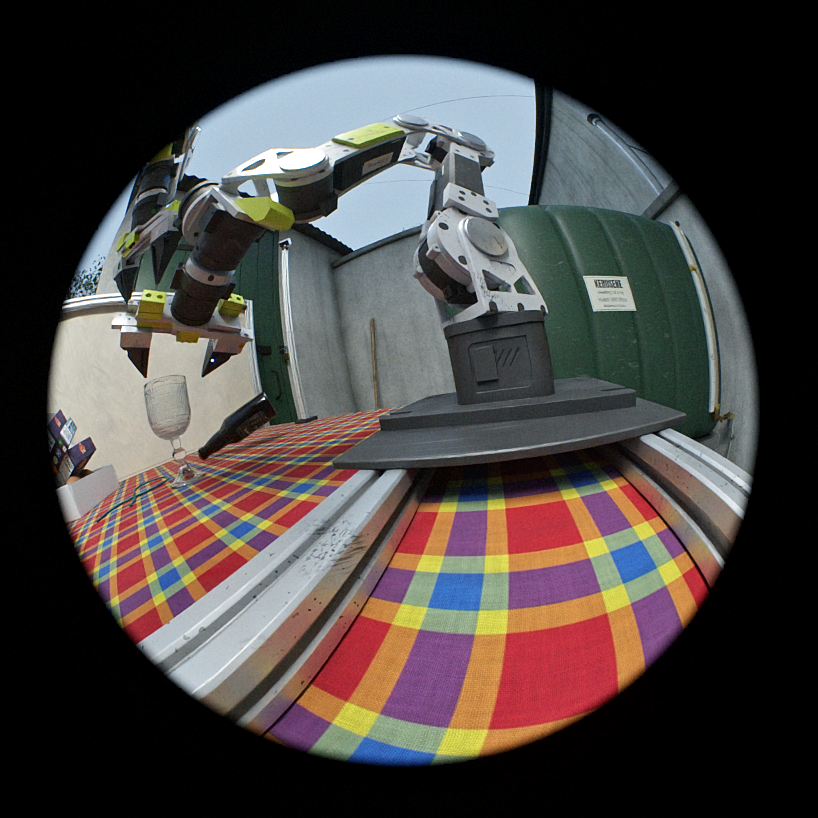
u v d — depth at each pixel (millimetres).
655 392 402
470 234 127
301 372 1220
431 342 1407
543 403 125
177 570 55
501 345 150
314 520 76
